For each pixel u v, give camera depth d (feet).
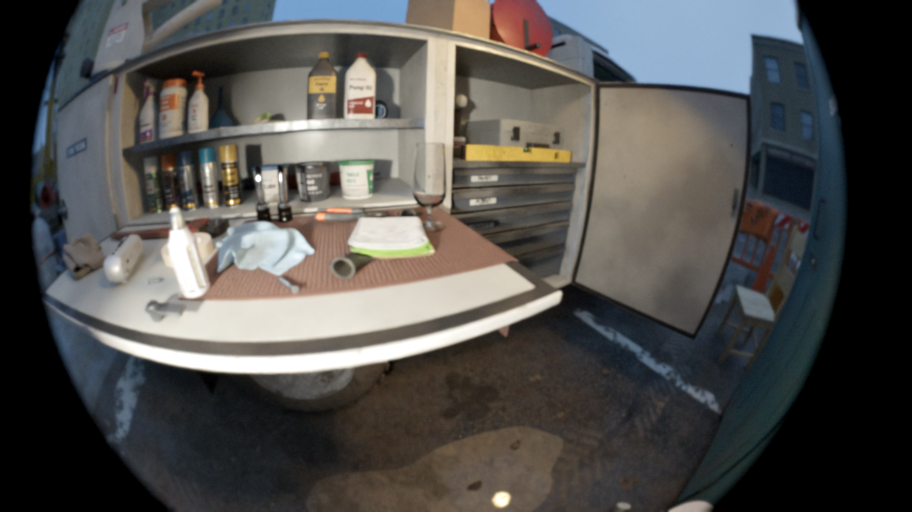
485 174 3.022
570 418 2.742
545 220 3.785
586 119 3.604
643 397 2.615
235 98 2.784
